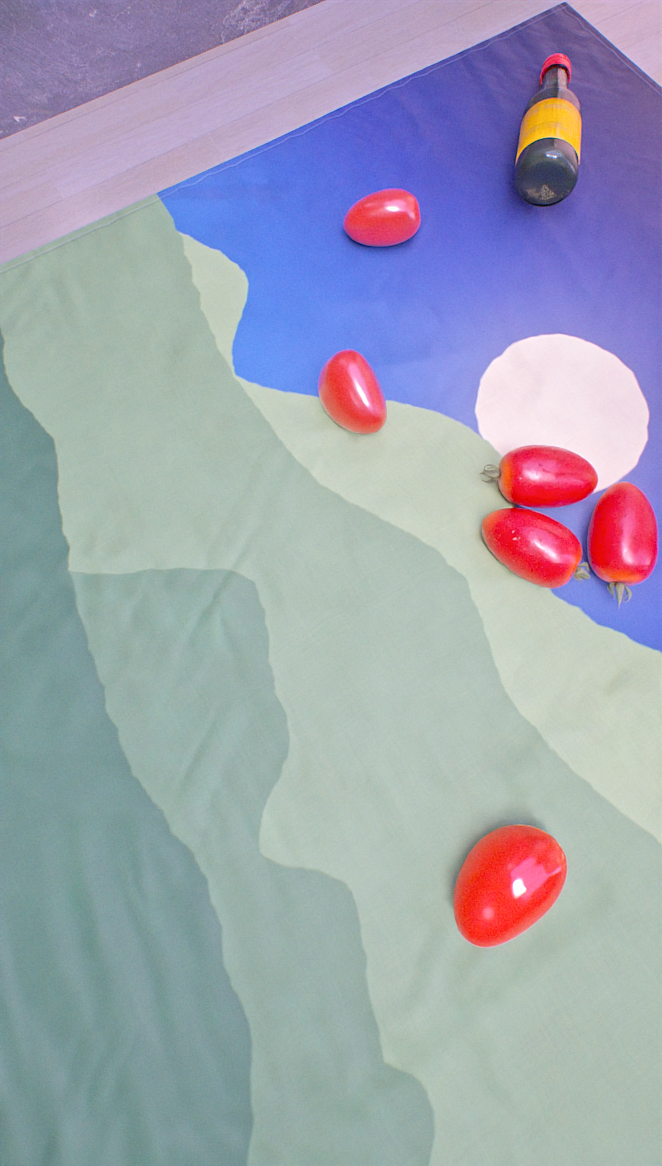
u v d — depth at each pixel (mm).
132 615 454
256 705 431
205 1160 345
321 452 500
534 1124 350
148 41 630
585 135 623
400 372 526
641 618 451
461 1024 365
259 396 519
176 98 647
